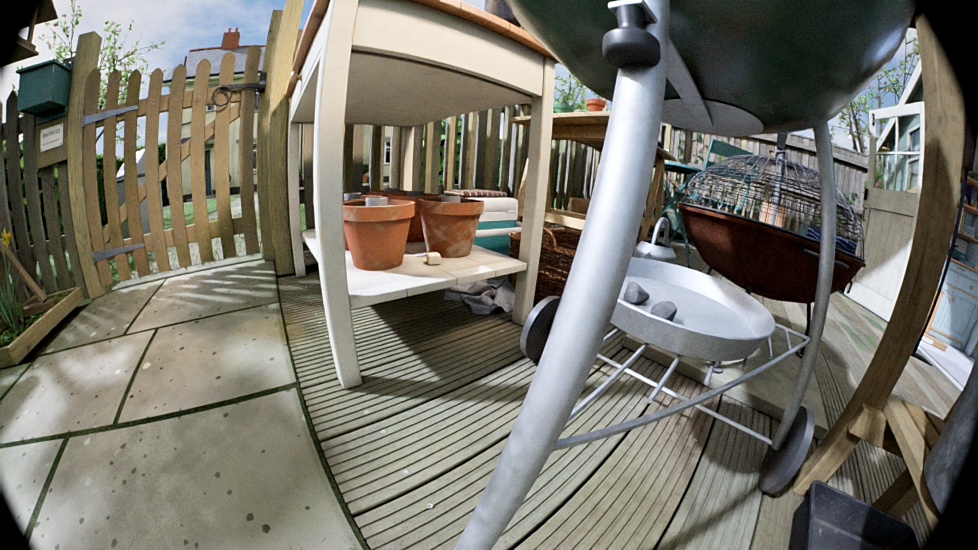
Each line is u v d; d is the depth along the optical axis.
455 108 0.776
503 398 0.521
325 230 0.395
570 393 0.105
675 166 1.994
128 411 0.260
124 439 0.208
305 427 0.390
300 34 0.904
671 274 0.343
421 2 0.344
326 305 0.439
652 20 0.077
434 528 0.272
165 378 0.381
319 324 0.714
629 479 0.334
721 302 0.284
